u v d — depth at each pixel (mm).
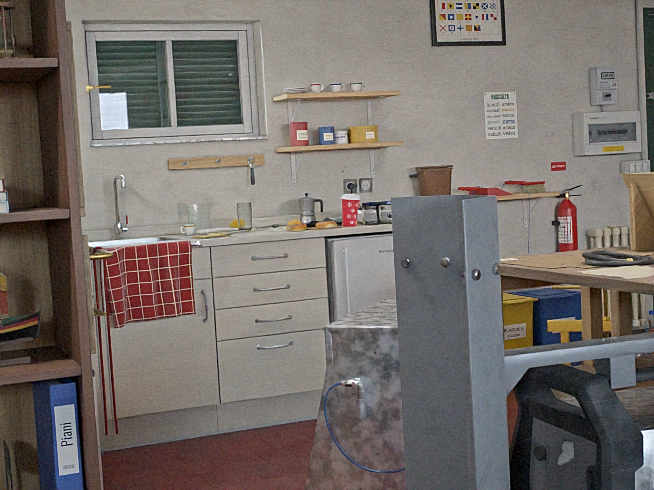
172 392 4802
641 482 1583
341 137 5532
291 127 5439
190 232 5150
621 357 1698
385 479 2481
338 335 2490
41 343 2638
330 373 2505
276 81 5523
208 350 4858
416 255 1723
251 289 4925
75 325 2359
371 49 5723
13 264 2604
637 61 6400
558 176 6220
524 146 6121
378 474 2486
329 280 5127
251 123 5609
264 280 4948
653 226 4212
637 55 6387
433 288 1718
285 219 5562
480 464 1515
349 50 5674
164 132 5432
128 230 5185
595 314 4303
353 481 2509
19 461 2631
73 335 2394
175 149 5333
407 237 1725
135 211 5270
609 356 1687
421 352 1734
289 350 5011
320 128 5495
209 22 5470
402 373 1749
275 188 5548
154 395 4771
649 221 4203
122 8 5200
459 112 5947
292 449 4615
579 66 6242
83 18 5130
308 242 5024
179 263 4694
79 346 2333
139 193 5273
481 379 1520
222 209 5442
